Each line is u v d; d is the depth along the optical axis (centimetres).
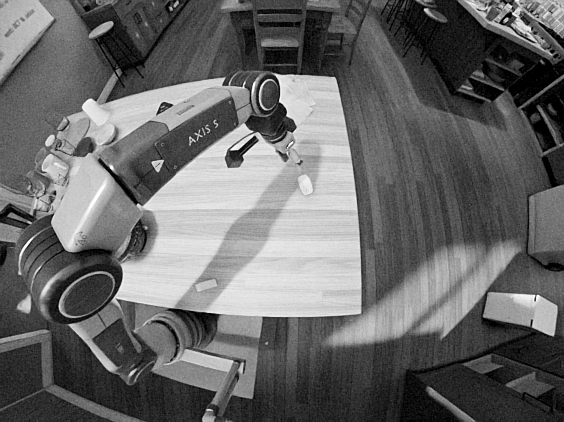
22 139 95.1
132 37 154.7
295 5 95.6
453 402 68.0
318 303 49.4
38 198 57.5
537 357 75.5
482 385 72.7
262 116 22.3
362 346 122.4
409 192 147.5
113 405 107.5
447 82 178.6
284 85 58.1
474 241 137.4
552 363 64.4
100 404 106.7
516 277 128.0
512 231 138.8
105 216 11.7
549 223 114.6
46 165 53.1
